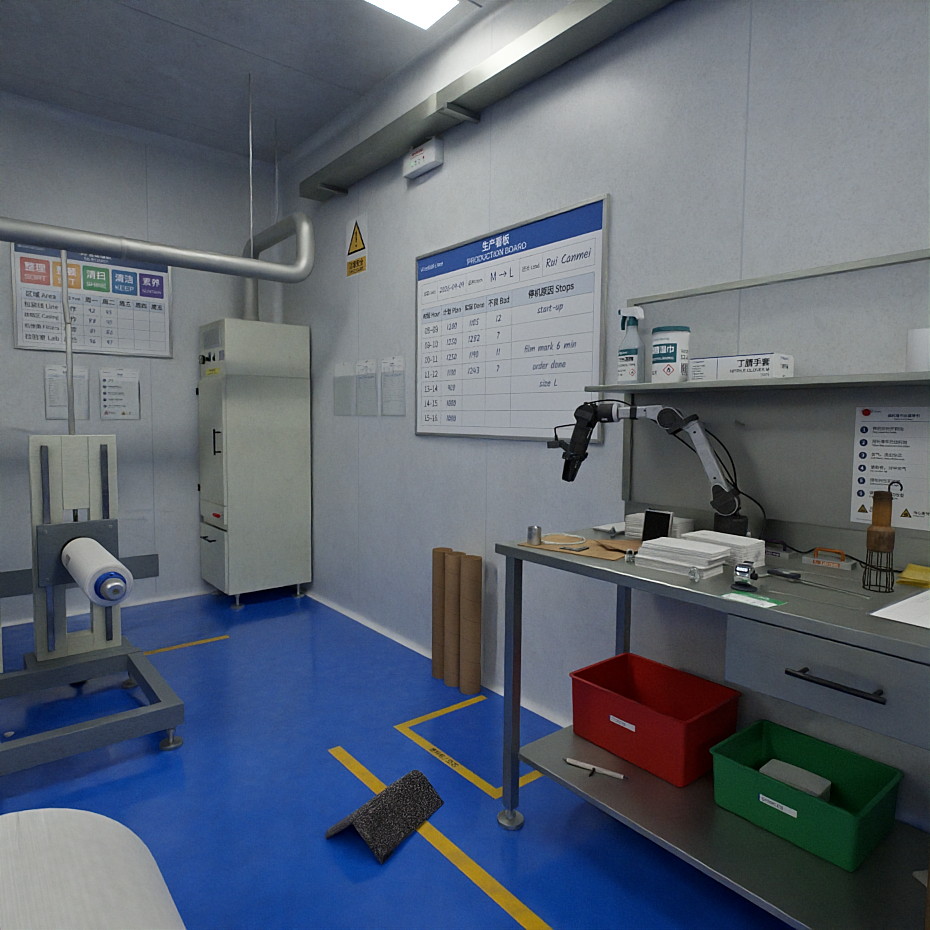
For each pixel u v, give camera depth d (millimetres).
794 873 1383
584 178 2346
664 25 2067
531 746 1907
